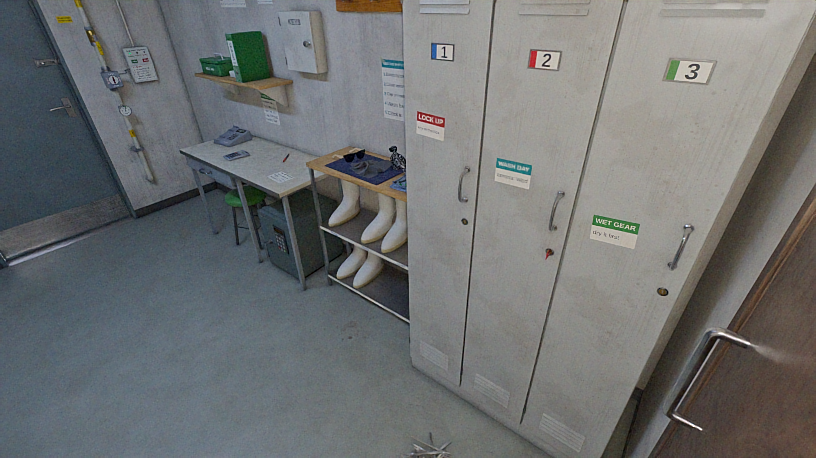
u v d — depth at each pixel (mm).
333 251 2727
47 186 2868
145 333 2194
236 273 2658
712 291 1075
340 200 2520
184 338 2157
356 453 1598
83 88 2795
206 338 2154
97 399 1836
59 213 2975
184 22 2875
